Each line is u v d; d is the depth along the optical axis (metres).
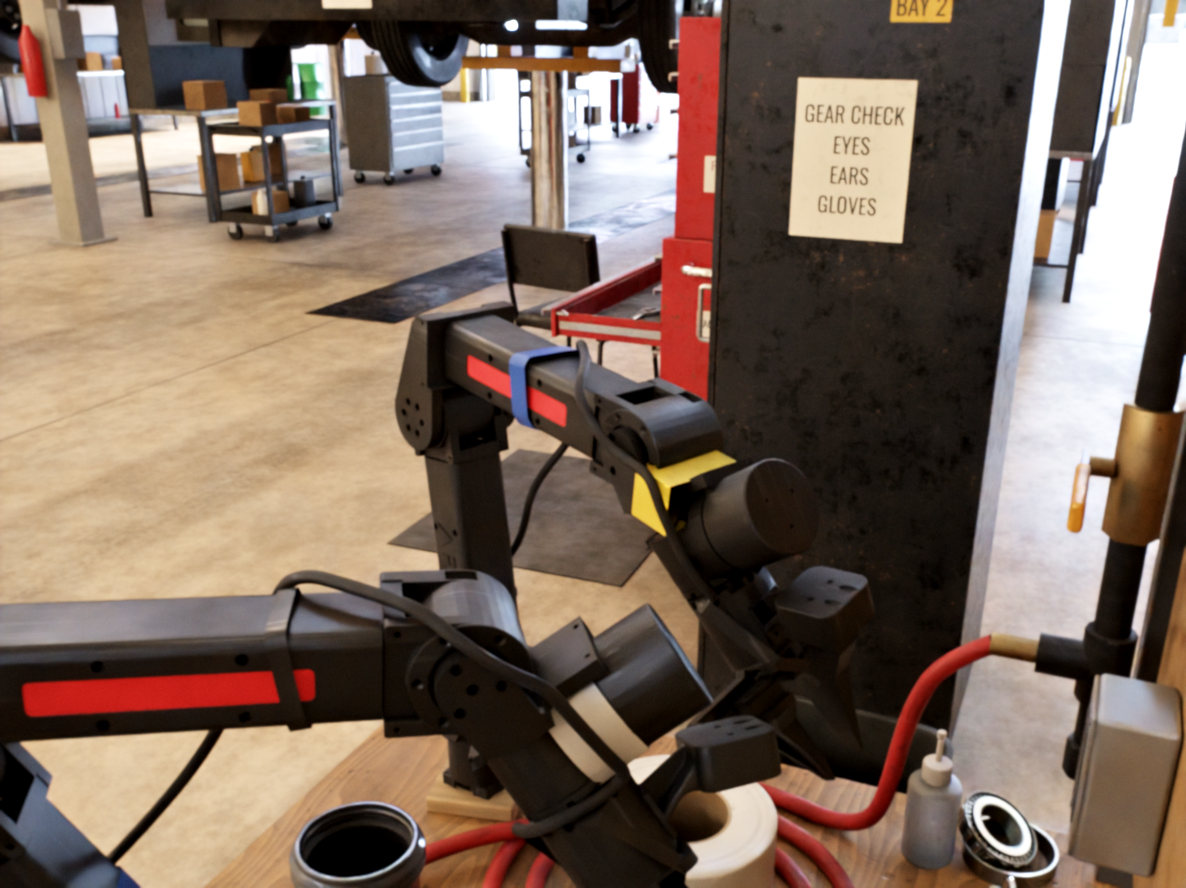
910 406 2.199
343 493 4.063
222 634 0.517
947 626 2.323
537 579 3.444
